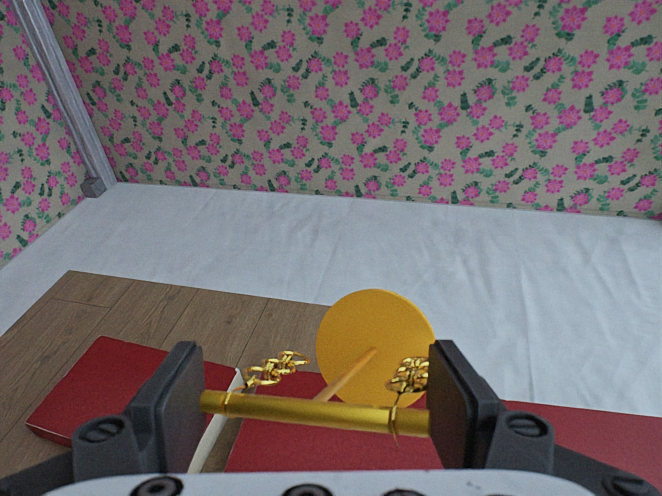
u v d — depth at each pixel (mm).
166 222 695
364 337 211
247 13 565
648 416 354
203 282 574
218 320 517
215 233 659
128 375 433
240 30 581
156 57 637
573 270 531
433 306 506
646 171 559
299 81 605
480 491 68
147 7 593
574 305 488
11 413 438
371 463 345
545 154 580
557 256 554
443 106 576
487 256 566
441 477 72
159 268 605
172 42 616
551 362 433
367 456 350
